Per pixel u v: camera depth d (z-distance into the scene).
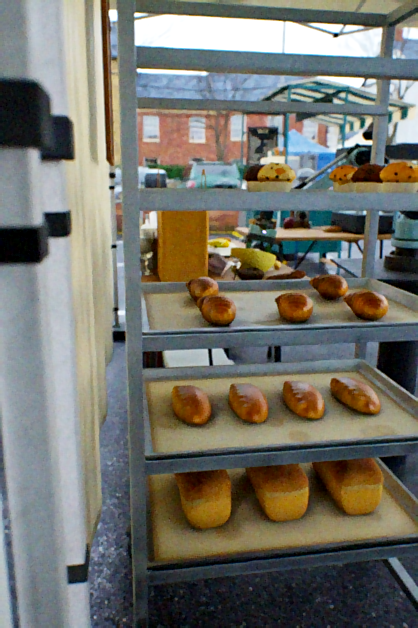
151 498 1.150
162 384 1.228
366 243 1.304
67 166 0.944
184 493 1.033
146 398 1.149
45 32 0.427
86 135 1.575
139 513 0.847
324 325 0.863
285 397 1.115
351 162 1.728
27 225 0.313
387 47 1.189
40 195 0.333
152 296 1.163
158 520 1.075
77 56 1.125
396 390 1.173
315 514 1.099
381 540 0.991
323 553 0.990
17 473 0.351
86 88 1.583
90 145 1.661
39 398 0.341
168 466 0.862
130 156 0.711
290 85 6.095
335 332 0.851
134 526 0.851
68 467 0.528
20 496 0.355
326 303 1.110
